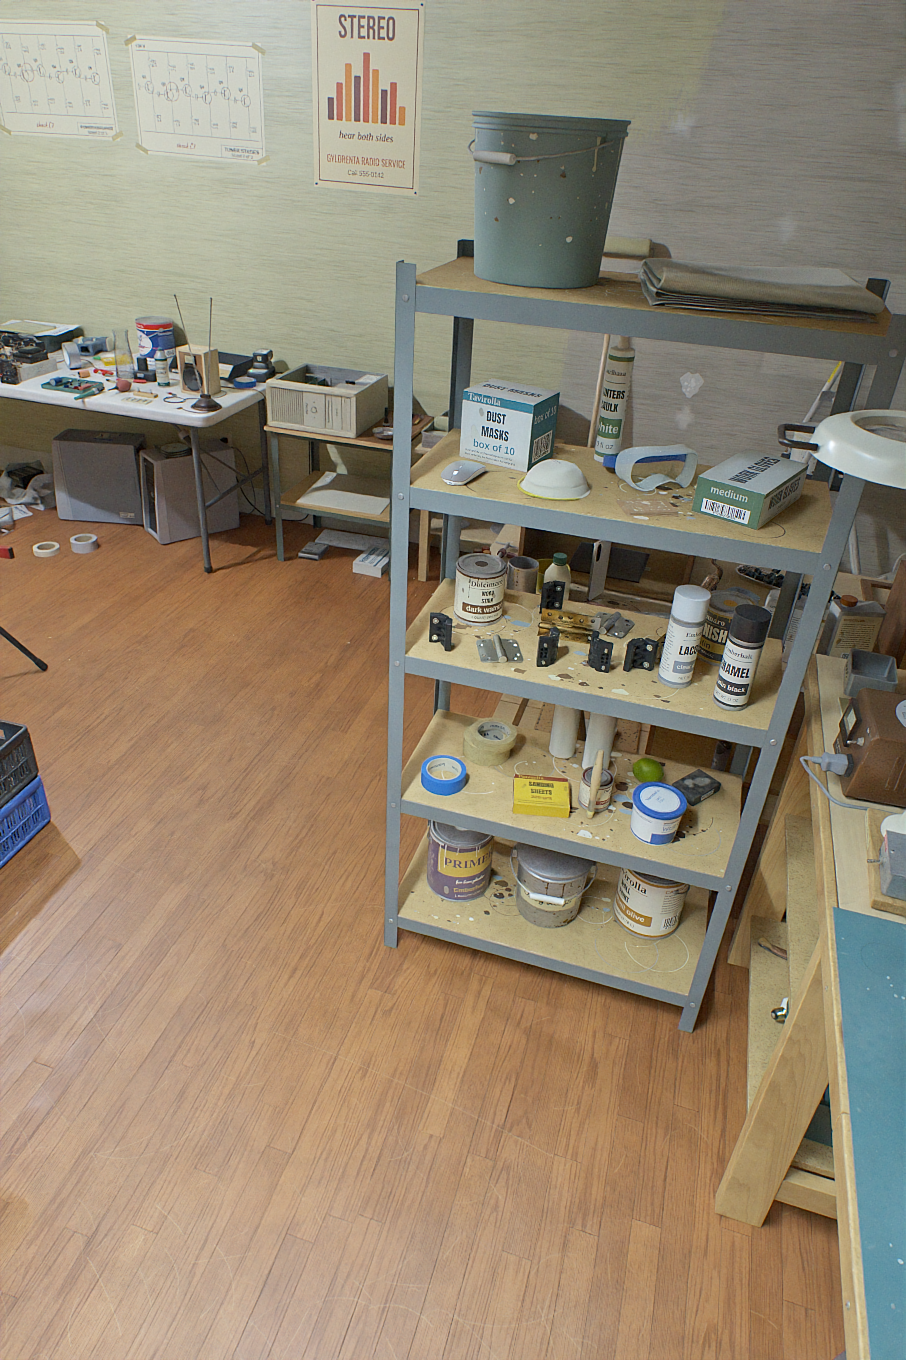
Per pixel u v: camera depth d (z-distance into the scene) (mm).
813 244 3288
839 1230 910
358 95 3484
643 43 3136
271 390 3714
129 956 2199
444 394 3987
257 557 4155
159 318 4144
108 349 4287
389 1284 1617
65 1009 2063
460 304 1420
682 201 3342
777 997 1971
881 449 950
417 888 2281
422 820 2678
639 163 3321
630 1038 2078
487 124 1361
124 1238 1658
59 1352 1503
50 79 3802
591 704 1725
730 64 3094
